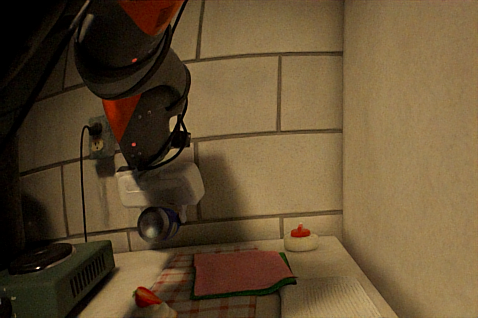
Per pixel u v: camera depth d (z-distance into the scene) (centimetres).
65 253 50.2
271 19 73.5
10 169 43.9
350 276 62.7
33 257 46.7
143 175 62.7
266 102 80.6
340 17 77.3
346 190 87.4
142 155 55.3
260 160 85.0
